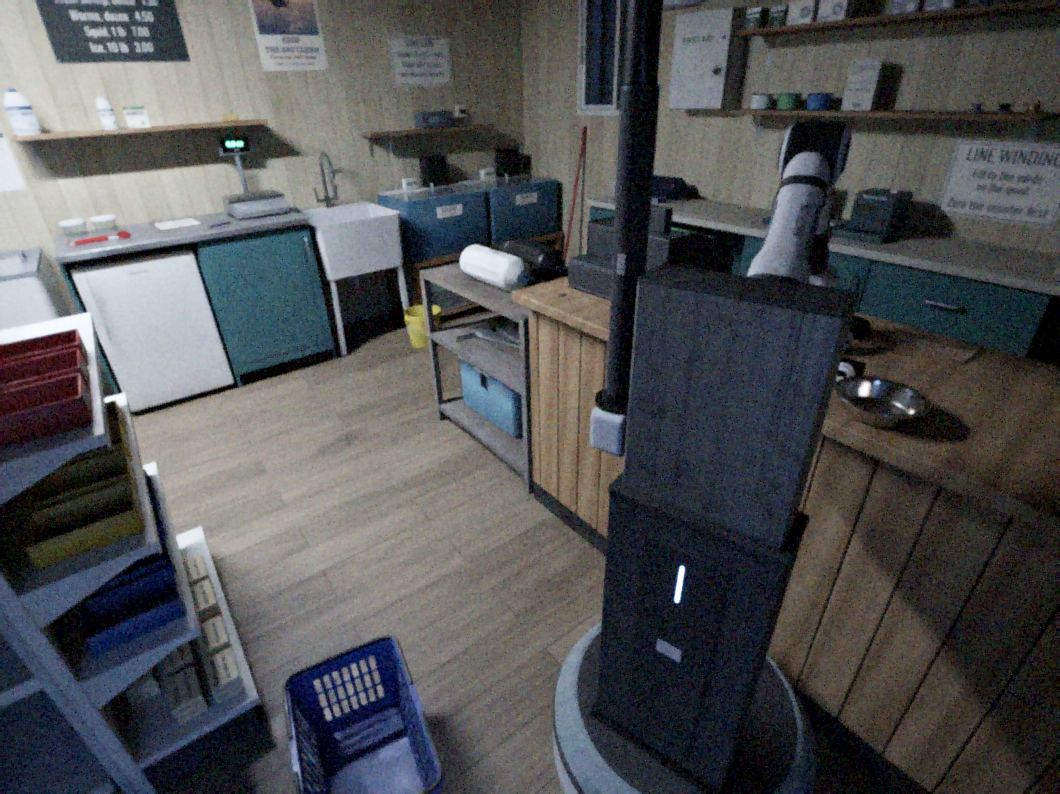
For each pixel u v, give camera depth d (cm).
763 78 282.4
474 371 261.9
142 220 316.6
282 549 209.5
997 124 215.3
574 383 181.8
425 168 393.7
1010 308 194.0
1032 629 95.1
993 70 211.1
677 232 164.3
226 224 301.9
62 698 112.6
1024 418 106.9
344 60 348.2
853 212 240.2
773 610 82.3
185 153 316.9
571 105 395.6
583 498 199.5
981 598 100.4
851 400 114.0
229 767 140.8
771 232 88.4
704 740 104.5
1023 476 91.3
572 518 211.4
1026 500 86.1
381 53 359.7
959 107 223.1
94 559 108.7
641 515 90.8
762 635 85.2
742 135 301.2
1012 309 193.6
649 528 90.9
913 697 119.4
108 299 272.3
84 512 118.3
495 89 417.3
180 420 297.1
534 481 226.6
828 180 88.7
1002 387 117.8
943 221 240.1
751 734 119.3
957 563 102.0
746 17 260.6
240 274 303.3
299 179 359.0
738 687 93.0
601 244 178.4
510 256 217.5
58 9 263.5
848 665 129.0
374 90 365.9
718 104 291.1
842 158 88.0
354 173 378.6
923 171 240.1
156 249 285.8
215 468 257.1
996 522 94.6
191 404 312.5
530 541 209.4
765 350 68.3
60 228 295.7
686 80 301.4
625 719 118.4
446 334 262.0
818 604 130.6
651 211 164.7
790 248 85.4
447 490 237.8
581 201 418.6
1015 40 203.4
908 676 117.3
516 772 138.0
